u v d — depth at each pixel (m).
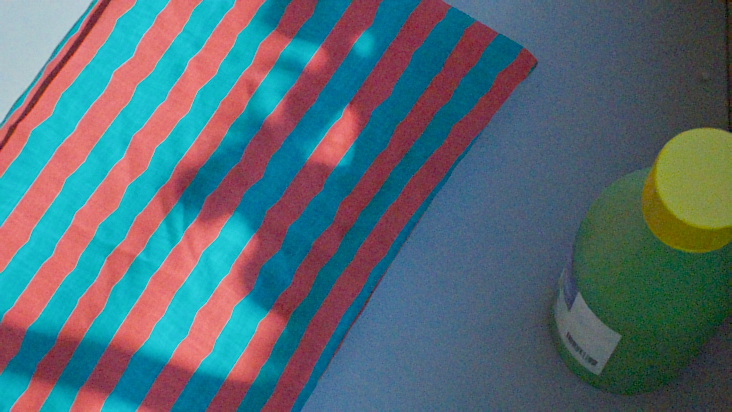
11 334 0.742
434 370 0.741
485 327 0.747
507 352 0.743
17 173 0.765
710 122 0.779
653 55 0.792
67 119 0.774
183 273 0.737
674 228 0.554
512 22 0.799
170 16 0.793
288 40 0.777
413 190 0.742
